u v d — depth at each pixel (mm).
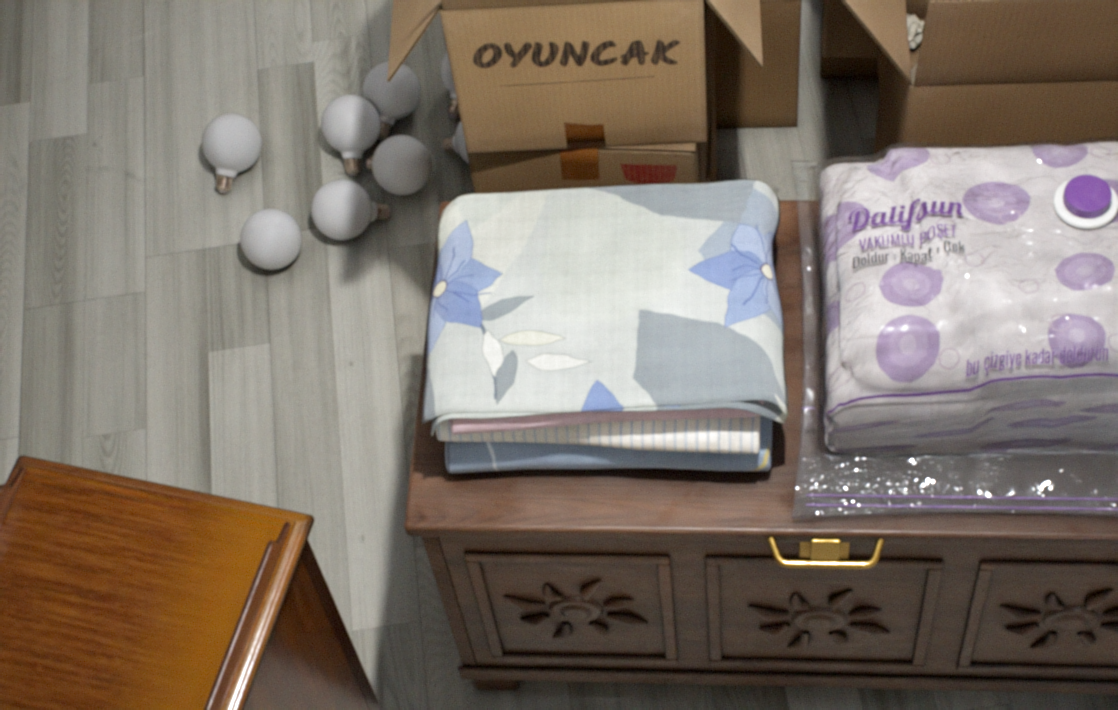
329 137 3067
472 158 2441
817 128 3079
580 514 2157
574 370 2100
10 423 2907
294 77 3225
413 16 2263
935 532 2111
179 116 3200
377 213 3027
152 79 3248
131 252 3059
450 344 2135
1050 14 2106
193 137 3174
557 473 2187
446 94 3179
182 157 3154
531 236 2210
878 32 2199
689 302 2135
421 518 2171
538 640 2448
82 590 1964
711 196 2212
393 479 2802
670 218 2202
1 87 3266
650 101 2320
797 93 3011
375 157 3023
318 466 2824
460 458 2162
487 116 2346
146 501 2013
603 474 2182
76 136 3195
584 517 2155
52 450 2876
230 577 1958
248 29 3291
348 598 2707
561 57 2254
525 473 2191
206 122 3189
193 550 1978
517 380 2101
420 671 2639
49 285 3038
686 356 2095
